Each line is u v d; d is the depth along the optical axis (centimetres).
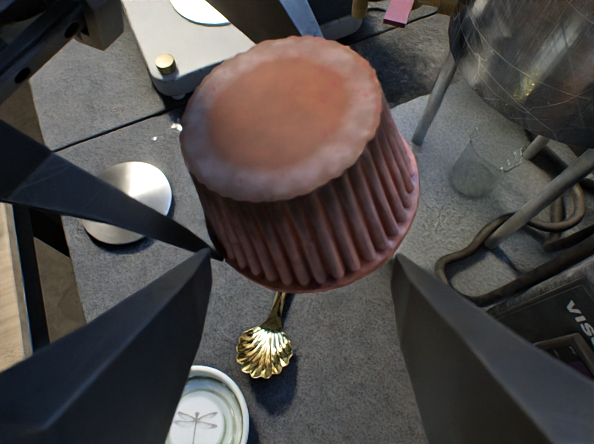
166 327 7.5
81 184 11.0
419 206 42.0
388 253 12.4
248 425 34.0
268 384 37.3
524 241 40.2
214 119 11.1
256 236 11.0
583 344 23.0
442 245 40.3
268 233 10.6
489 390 5.8
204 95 11.6
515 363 5.9
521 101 22.7
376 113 10.0
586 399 5.2
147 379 7.0
